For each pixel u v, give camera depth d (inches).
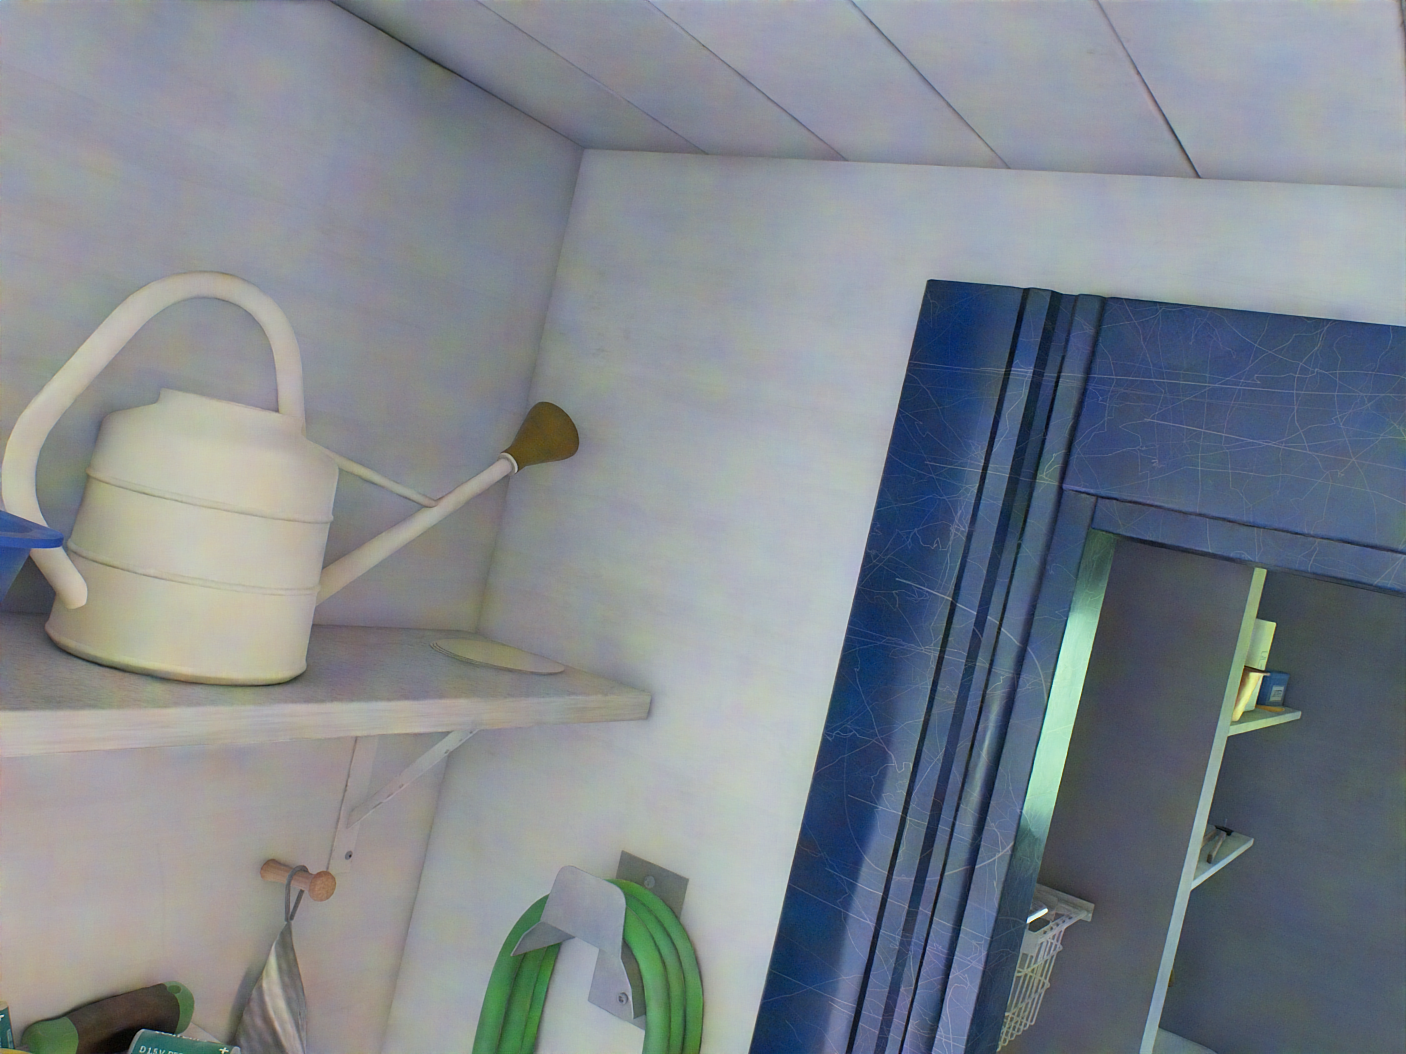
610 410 38.38
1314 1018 135.00
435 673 31.48
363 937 38.91
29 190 26.17
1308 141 26.01
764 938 33.79
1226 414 28.16
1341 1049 133.37
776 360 35.43
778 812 33.95
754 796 34.39
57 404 23.43
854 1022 31.42
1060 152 30.14
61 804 29.57
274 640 25.81
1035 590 30.22
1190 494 28.39
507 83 34.78
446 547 38.48
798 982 32.40
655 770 36.18
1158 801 66.97
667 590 36.59
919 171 33.67
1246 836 131.78
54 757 29.19
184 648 24.59
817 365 34.72
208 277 25.53
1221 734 67.42
